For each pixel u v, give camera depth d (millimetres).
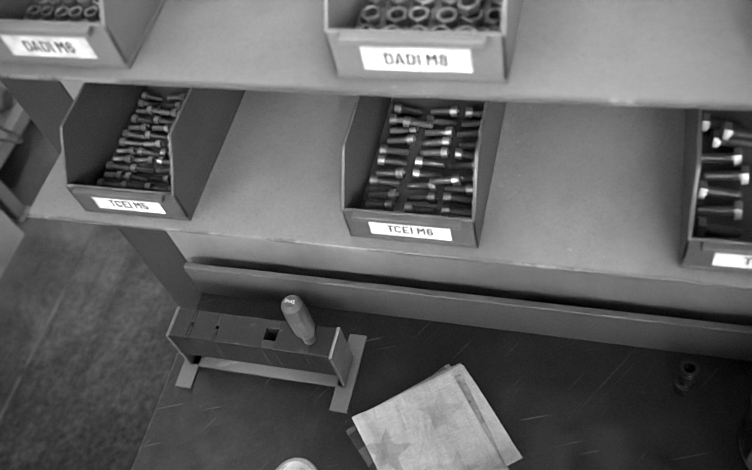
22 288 2271
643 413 946
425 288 1057
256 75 505
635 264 584
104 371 2067
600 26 472
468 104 695
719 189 592
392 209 641
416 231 614
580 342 1009
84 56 529
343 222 654
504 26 429
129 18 523
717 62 441
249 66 510
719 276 567
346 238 645
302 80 494
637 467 913
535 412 970
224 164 715
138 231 1107
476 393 993
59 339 2149
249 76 505
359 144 635
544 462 935
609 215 611
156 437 1045
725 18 458
